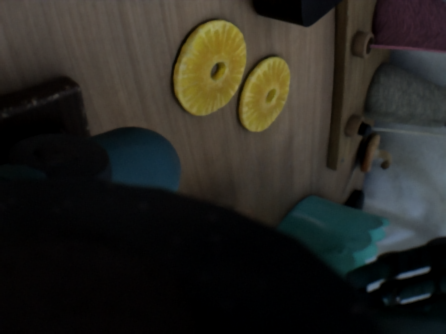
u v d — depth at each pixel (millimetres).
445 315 153
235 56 283
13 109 140
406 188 700
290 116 393
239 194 343
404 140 669
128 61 215
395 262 280
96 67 197
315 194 520
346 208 460
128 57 215
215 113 290
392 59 635
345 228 405
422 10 460
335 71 461
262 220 397
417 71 609
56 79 171
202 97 261
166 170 107
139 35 219
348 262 358
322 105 458
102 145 98
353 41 445
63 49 179
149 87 231
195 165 281
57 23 174
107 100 206
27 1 158
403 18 469
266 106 330
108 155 92
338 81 463
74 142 95
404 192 706
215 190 309
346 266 355
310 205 463
